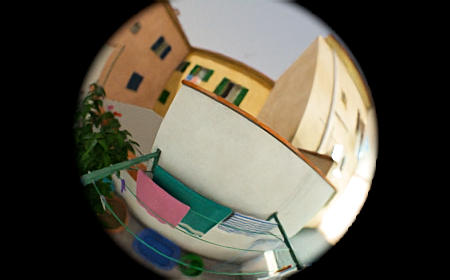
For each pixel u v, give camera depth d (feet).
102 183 0.715
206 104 1.487
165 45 11.829
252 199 1.603
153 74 14.380
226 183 1.591
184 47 15.891
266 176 1.546
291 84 8.325
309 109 4.395
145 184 0.914
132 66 8.566
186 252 1.980
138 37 5.349
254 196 1.594
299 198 1.565
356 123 4.020
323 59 3.702
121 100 10.383
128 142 1.389
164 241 1.825
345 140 4.277
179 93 1.489
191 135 1.543
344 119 4.121
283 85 11.233
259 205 1.612
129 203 1.940
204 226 1.337
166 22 6.740
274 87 16.754
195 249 1.986
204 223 1.299
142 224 2.004
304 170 1.501
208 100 1.479
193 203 1.251
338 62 3.366
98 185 0.599
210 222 1.317
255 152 1.518
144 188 0.922
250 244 1.799
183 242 1.954
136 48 6.701
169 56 14.555
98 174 0.349
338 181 4.647
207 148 1.549
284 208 1.603
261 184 1.565
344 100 4.203
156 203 0.952
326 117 4.322
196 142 1.550
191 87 1.456
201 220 1.286
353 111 3.843
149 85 15.329
